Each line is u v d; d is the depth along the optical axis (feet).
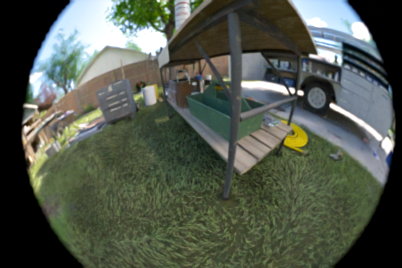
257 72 6.363
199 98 2.531
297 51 0.996
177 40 1.194
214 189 1.763
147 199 1.485
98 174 1.717
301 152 2.165
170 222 1.194
